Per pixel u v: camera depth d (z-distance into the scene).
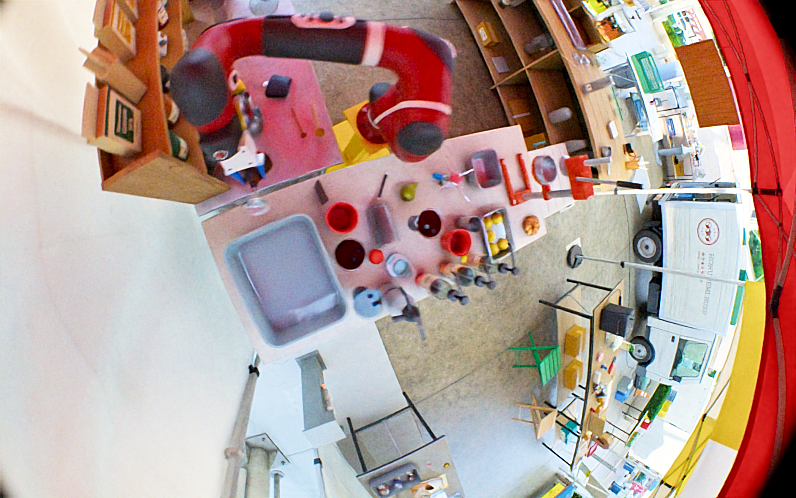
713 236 1.649
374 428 1.761
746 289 0.619
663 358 2.656
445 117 0.452
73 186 0.338
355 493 1.592
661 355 2.701
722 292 1.556
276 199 0.894
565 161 0.849
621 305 1.824
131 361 0.428
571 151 1.769
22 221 0.176
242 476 1.269
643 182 3.140
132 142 0.330
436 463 1.365
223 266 0.856
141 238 0.604
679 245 2.233
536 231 1.219
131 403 0.360
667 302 2.558
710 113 0.694
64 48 0.208
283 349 0.943
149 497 0.230
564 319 2.287
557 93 1.694
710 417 0.826
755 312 0.454
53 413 0.141
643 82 1.888
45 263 0.240
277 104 0.857
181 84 0.262
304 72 0.870
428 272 1.090
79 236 0.347
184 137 0.569
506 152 1.163
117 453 0.241
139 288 0.558
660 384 4.127
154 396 0.443
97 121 0.233
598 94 1.337
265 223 0.890
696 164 2.922
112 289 0.422
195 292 0.895
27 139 0.171
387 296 0.922
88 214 0.389
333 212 0.950
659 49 3.670
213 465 0.477
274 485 1.610
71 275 0.308
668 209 2.300
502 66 1.922
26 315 0.166
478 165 1.115
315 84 0.888
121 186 0.350
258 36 0.340
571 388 2.354
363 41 0.375
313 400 1.275
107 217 0.466
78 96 0.334
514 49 1.973
